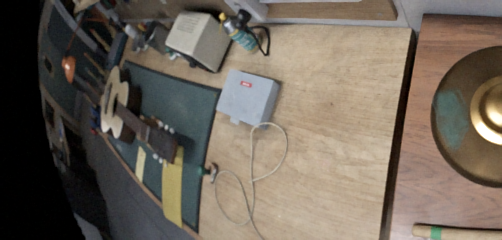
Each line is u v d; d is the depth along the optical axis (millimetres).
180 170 499
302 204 484
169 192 462
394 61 621
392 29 660
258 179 507
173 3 612
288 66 635
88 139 1293
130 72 676
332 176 512
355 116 569
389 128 554
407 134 487
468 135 333
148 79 649
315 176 512
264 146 543
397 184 447
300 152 536
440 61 547
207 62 592
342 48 646
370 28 666
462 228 407
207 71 605
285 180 507
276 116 577
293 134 556
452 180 446
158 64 681
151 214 1068
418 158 467
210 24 590
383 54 631
